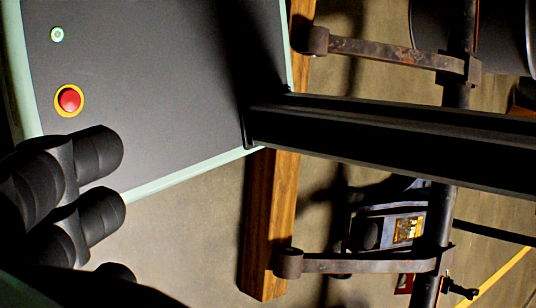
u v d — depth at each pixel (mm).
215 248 1207
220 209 1201
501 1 1505
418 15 1758
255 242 1243
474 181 566
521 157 510
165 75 724
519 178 519
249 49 848
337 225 1615
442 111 660
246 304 1328
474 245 2920
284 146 809
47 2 560
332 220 1587
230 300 1276
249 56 851
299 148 781
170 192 1077
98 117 649
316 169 1477
